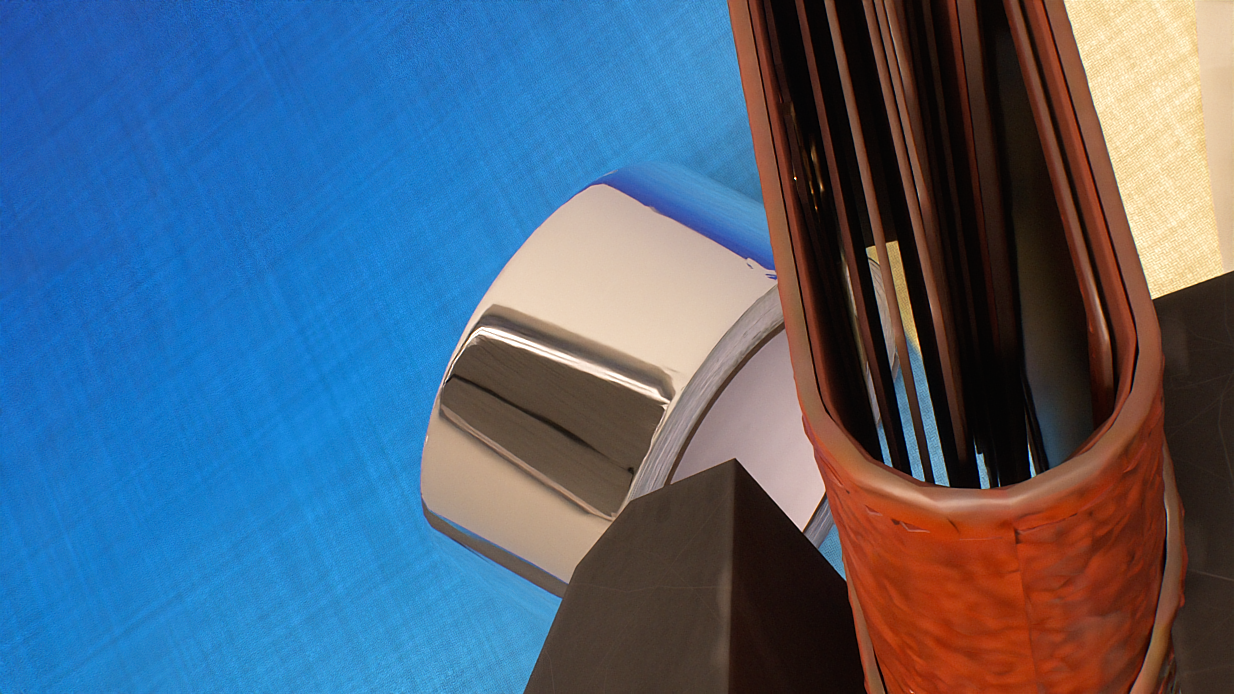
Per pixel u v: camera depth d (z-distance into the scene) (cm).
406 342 54.2
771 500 16.2
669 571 15.5
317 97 56.5
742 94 50.1
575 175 52.2
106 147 60.2
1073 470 10.3
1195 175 44.5
